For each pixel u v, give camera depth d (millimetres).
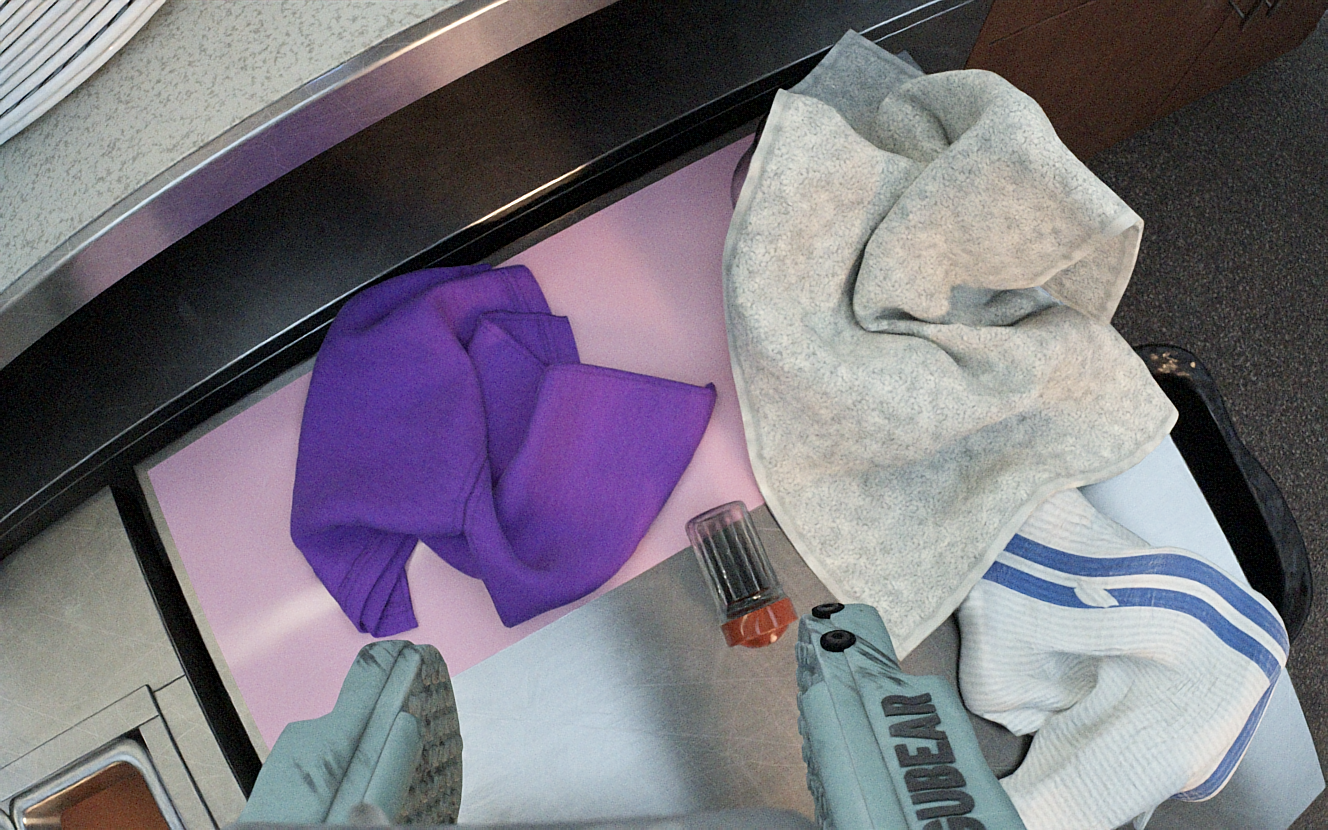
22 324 436
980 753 96
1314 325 1539
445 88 669
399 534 589
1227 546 588
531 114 662
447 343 585
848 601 581
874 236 544
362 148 659
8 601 589
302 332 645
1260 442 1493
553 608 565
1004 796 88
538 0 459
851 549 589
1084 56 1023
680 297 627
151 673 579
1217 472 1028
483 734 571
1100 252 507
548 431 571
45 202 428
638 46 674
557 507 585
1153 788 498
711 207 641
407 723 113
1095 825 507
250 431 612
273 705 572
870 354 554
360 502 560
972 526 566
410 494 566
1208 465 1041
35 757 559
